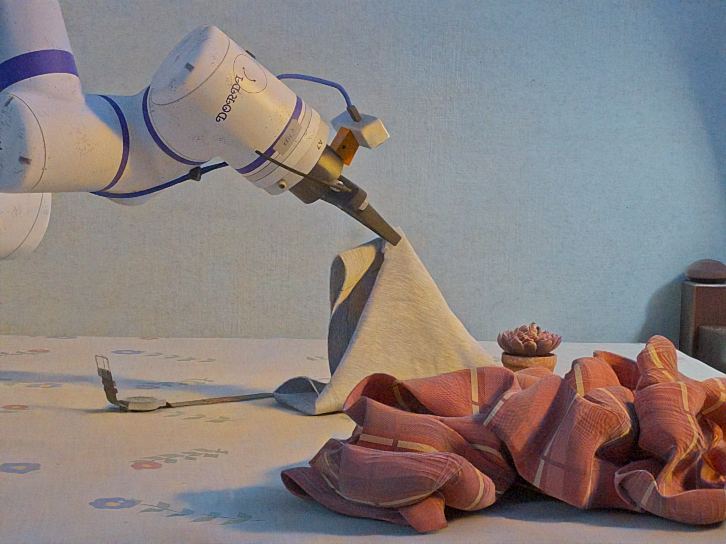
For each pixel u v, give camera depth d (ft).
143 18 8.504
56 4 6.154
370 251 6.467
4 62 6.029
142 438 5.914
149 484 5.295
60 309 8.593
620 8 8.756
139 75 8.528
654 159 8.848
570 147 8.795
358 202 6.185
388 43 8.646
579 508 5.074
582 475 4.884
